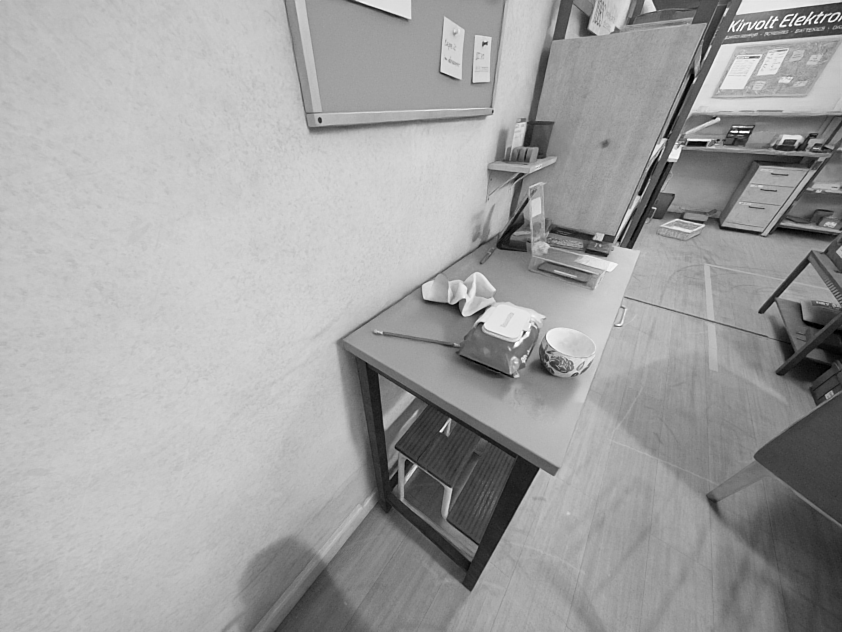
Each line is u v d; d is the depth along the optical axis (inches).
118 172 11.32
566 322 25.50
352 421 32.16
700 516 44.27
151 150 11.81
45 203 10.22
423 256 30.98
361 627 35.27
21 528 13.03
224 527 22.87
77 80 9.78
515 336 20.14
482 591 37.75
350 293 24.23
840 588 37.52
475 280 27.78
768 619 35.37
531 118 39.41
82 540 15.19
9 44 8.61
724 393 62.84
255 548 26.98
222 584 25.21
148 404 15.25
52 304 11.25
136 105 11.04
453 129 26.89
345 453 33.59
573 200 39.54
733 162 144.27
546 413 18.05
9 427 11.56
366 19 16.09
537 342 23.41
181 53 11.45
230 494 22.08
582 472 49.77
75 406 12.94
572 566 39.68
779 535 42.20
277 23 13.51
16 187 9.63
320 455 29.70
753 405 60.27
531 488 47.80
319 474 30.89
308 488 30.23
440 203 29.76
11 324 10.63
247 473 22.65
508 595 37.42
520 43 30.35
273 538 28.64
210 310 15.95
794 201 128.06
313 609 36.58
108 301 12.50
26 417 11.84
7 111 8.99
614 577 38.71
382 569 39.67
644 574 38.91
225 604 26.57
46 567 14.36
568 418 17.74
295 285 19.68
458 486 48.19
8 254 10.00
